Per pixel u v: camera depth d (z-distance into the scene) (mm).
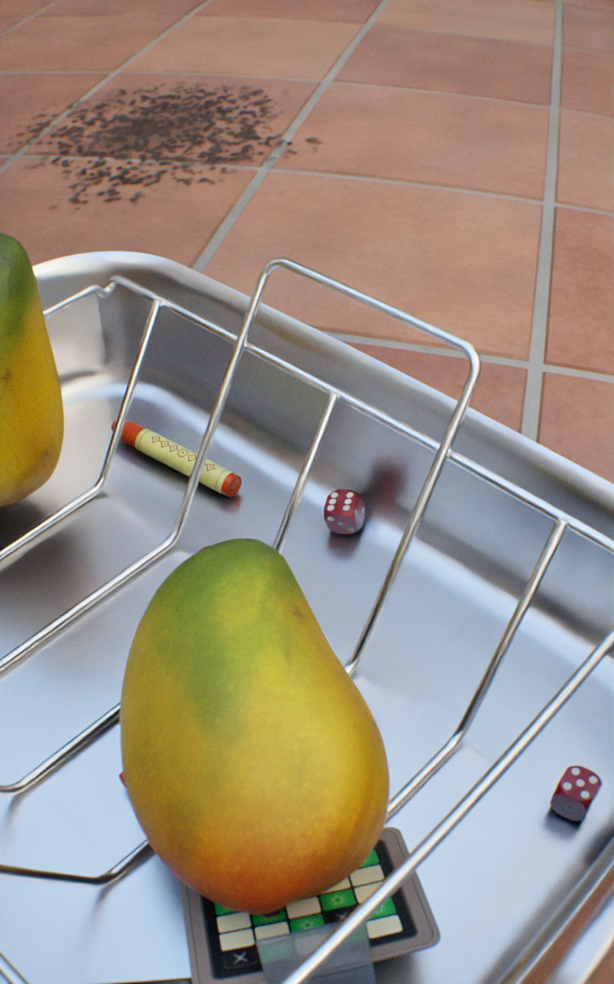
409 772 406
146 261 539
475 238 740
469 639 457
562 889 362
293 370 453
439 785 401
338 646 455
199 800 314
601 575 425
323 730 317
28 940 347
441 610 470
